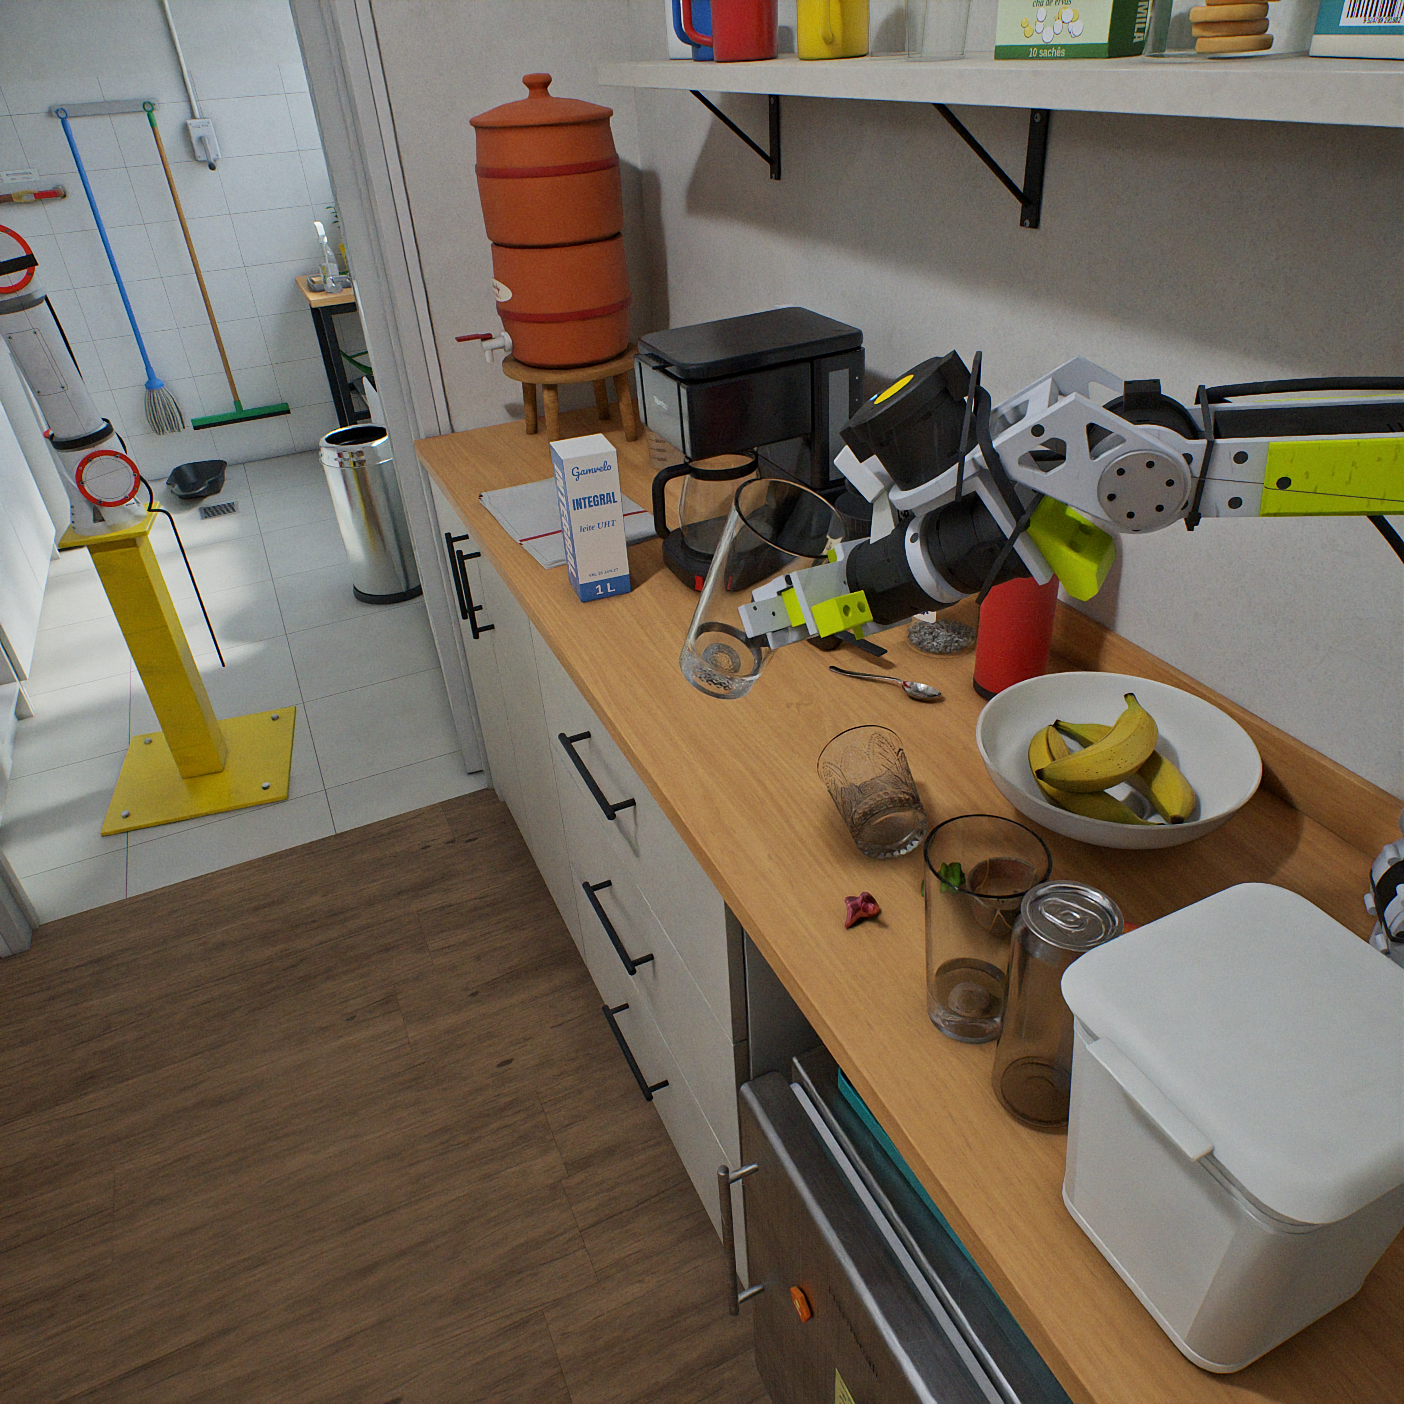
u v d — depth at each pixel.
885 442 0.581
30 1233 1.639
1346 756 0.914
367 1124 1.771
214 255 4.251
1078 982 0.552
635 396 2.167
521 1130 1.744
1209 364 0.933
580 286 1.716
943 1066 0.749
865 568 0.655
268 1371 1.448
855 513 1.264
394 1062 1.875
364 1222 1.623
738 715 1.143
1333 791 0.920
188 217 4.153
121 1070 1.894
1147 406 0.553
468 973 2.044
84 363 4.238
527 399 1.946
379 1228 1.614
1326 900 0.864
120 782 2.629
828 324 1.310
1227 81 0.610
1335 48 0.640
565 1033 1.909
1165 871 0.903
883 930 0.864
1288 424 0.534
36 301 1.923
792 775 1.047
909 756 1.063
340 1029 1.945
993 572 0.583
